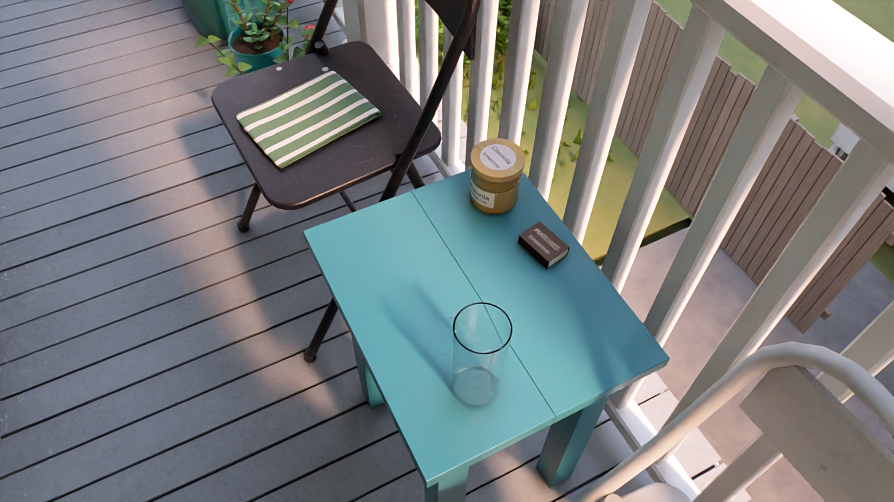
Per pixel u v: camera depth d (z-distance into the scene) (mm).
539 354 902
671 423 762
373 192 1762
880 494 622
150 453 1344
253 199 1614
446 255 998
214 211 1718
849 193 651
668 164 921
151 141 1864
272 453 1347
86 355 1471
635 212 993
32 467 1325
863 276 6503
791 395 672
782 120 717
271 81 1326
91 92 1982
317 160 1200
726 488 1041
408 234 1021
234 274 1603
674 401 1423
